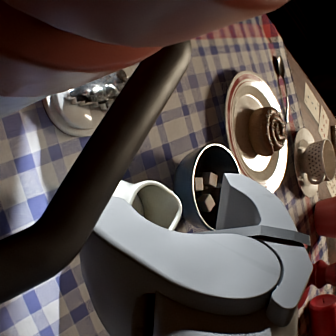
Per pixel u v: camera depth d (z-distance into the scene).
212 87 0.553
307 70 3.012
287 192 0.705
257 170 0.612
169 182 0.462
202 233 0.195
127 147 0.127
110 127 0.123
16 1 0.063
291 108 0.764
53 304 0.327
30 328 0.306
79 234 0.116
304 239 0.178
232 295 0.147
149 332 0.198
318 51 3.335
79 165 0.118
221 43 0.588
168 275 0.156
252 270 0.160
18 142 0.322
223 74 0.580
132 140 0.129
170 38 0.086
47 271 0.109
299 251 0.172
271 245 0.175
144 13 0.068
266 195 0.217
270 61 0.717
